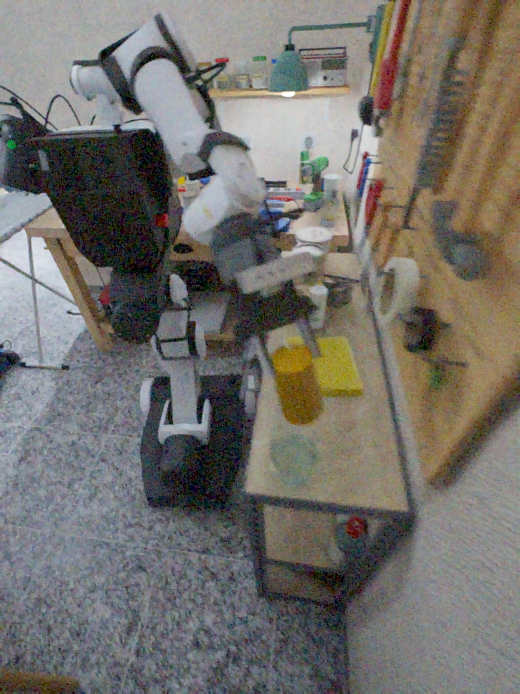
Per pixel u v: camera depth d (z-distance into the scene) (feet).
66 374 6.704
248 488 1.907
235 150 1.487
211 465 4.578
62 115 6.050
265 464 2.011
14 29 5.310
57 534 4.510
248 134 5.812
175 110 1.490
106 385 6.449
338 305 3.143
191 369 4.496
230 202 1.442
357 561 2.447
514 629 1.027
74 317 8.098
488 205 1.148
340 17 4.697
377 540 2.089
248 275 1.222
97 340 6.896
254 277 1.228
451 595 1.415
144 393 5.479
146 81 1.488
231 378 5.389
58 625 3.807
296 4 4.672
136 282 2.871
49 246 5.454
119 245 2.563
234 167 1.425
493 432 1.194
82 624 3.804
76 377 6.633
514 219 1.001
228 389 5.410
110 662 3.563
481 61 1.066
